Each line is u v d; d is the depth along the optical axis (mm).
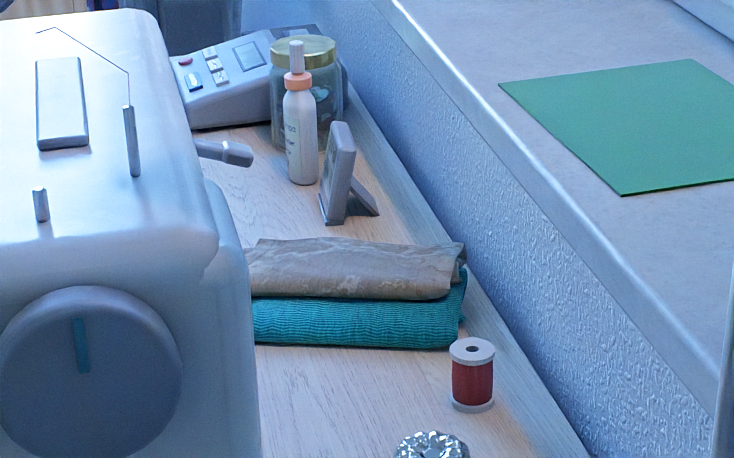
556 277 953
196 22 2968
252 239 1166
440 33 1077
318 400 938
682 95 930
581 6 1129
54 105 663
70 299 519
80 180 593
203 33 2981
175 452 576
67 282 535
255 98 1383
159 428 544
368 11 1462
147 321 525
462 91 982
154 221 553
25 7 1395
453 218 1215
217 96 1375
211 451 580
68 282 535
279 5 2104
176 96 704
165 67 740
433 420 911
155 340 527
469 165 1141
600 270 751
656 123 886
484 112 935
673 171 816
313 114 1238
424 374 963
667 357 673
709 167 820
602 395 891
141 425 540
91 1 2212
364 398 938
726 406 527
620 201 786
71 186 588
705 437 739
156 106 674
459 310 1007
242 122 1392
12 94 695
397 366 974
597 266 754
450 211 1222
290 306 1017
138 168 593
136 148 589
